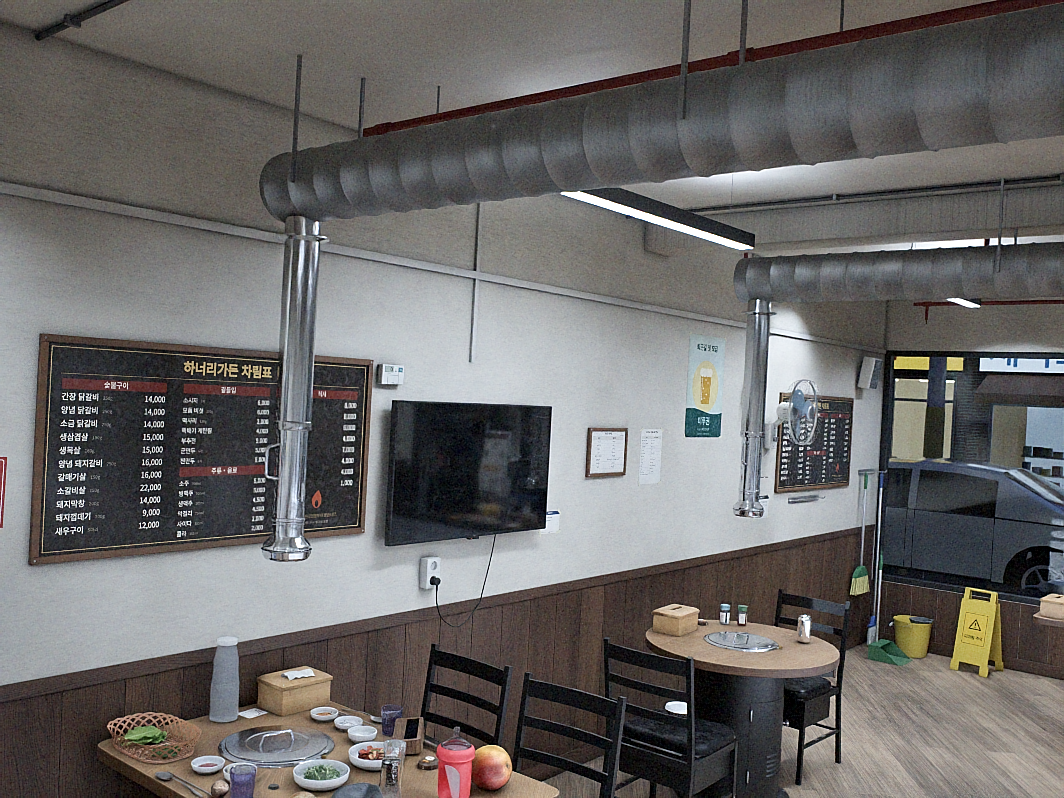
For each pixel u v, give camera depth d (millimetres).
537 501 4419
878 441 7849
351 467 3662
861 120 1774
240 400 3280
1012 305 7250
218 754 2891
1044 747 5496
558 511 4663
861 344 7483
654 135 2046
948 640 7473
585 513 4832
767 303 4557
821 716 4963
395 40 2657
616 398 4993
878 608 7364
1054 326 7062
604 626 5006
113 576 2976
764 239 4685
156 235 3035
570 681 4803
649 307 5162
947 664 7239
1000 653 7093
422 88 3072
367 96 3188
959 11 2024
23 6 2539
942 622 7506
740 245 3914
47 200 2759
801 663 4281
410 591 3940
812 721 4891
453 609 4132
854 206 4403
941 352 7591
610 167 2158
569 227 4632
